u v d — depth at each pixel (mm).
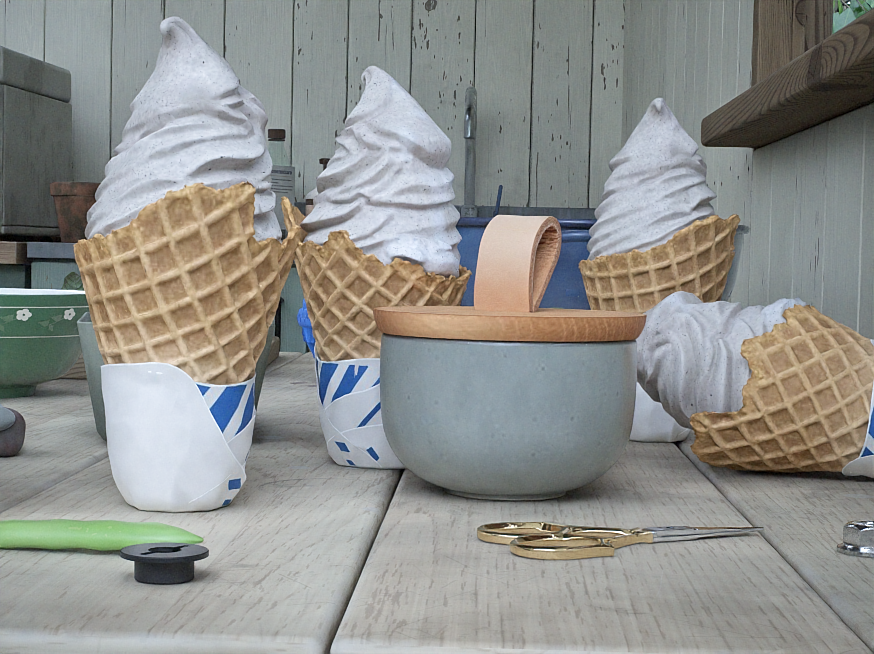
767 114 1227
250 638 423
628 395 664
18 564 510
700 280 872
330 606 462
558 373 637
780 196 1435
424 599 472
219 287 599
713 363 747
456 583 496
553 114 3289
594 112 3286
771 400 730
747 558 548
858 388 727
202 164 601
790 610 468
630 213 875
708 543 576
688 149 890
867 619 459
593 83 3283
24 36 3319
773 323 744
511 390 635
